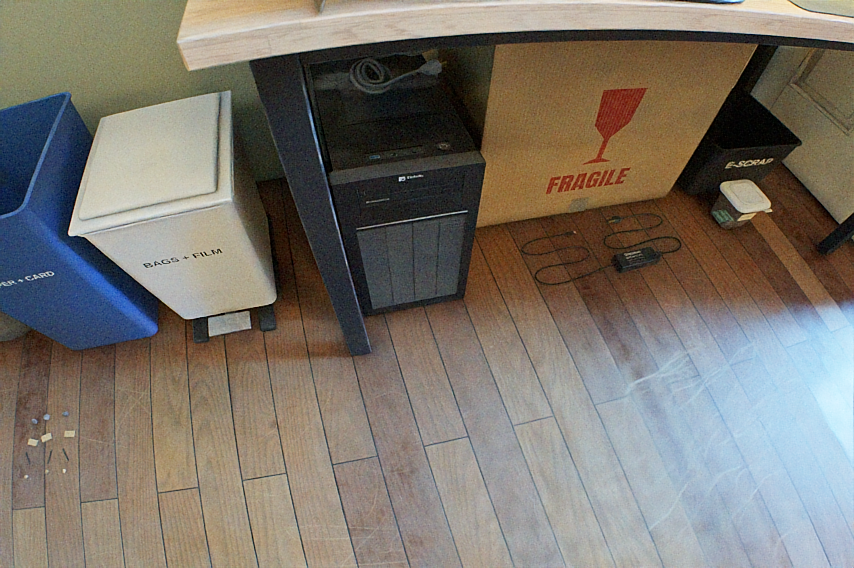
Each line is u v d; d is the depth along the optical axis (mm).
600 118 923
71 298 780
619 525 804
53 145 662
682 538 786
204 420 897
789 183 1343
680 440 896
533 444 893
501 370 978
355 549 775
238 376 953
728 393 953
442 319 1041
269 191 1244
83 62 802
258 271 889
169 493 811
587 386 961
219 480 832
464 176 686
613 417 924
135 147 721
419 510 819
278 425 900
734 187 1143
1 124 725
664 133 1010
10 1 633
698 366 989
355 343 920
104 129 752
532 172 1035
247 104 1029
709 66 842
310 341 1003
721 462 869
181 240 736
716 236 1200
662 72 836
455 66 918
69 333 888
